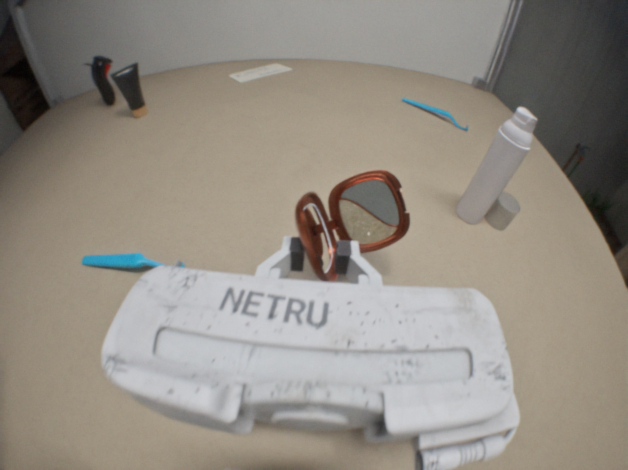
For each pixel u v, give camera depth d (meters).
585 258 0.265
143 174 0.345
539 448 0.133
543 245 0.278
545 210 0.322
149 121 0.455
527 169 0.388
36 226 0.282
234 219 0.292
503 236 0.286
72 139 0.451
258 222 0.289
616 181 1.286
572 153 1.266
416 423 0.073
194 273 0.125
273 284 0.123
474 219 0.286
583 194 1.426
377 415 0.081
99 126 0.473
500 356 0.091
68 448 0.121
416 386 0.084
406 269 0.257
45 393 0.147
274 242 0.274
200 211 0.299
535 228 0.297
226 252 0.265
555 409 0.153
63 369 0.169
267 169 0.346
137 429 0.152
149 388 0.068
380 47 0.633
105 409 0.157
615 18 0.398
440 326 0.106
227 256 0.262
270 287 0.121
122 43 0.582
